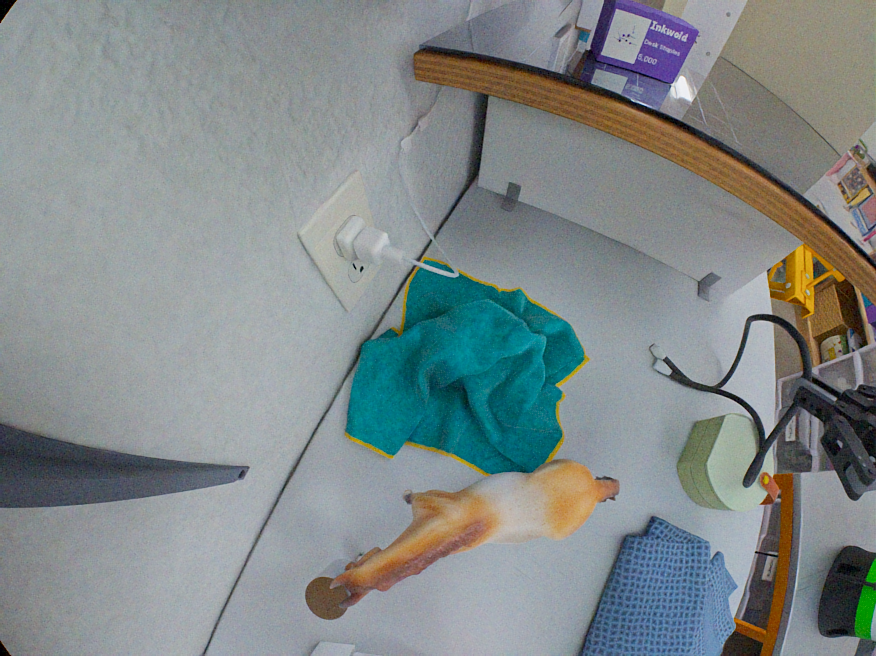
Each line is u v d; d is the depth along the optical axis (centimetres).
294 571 24.2
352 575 13.3
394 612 23.1
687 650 16.5
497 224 41.5
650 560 22.7
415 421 29.2
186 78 7.2
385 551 14.2
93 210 6.4
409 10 15.0
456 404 29.9
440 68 17.1
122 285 8.5
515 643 21.8
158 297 10.3
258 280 15.9
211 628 20.7
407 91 20.2
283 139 12.9
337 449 29.4
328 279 21.9
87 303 7.2
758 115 16.3
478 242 40.1
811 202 11.7
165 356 11.6
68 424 7.2
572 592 23.8
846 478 9.8
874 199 14.8
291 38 9.9
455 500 17.8
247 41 8.3
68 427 7.2
